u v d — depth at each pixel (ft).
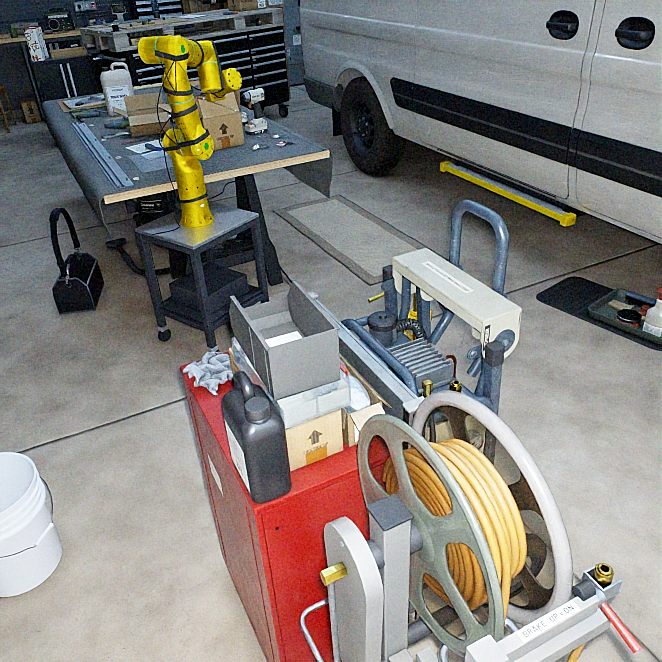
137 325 11.088
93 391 9.497
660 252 12.435
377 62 15.031
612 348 9.744
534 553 6.027
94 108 14.283
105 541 7.079
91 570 6.758
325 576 3.168
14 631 6.195
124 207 16.171
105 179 9.831
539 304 10.982
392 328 5.506
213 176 9.859
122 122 12.669
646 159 9.132
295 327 4.594
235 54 20.895
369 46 15.180
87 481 7.894
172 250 12.084
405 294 5.903
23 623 6.264
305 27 17.906
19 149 21.524
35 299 12.123
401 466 3.335
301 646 4.862
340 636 3.753
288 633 4.699
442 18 12.453
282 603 4.488
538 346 9.895
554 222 13.945
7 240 14.706
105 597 6.467
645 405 8.568
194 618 6.213
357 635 3.385
